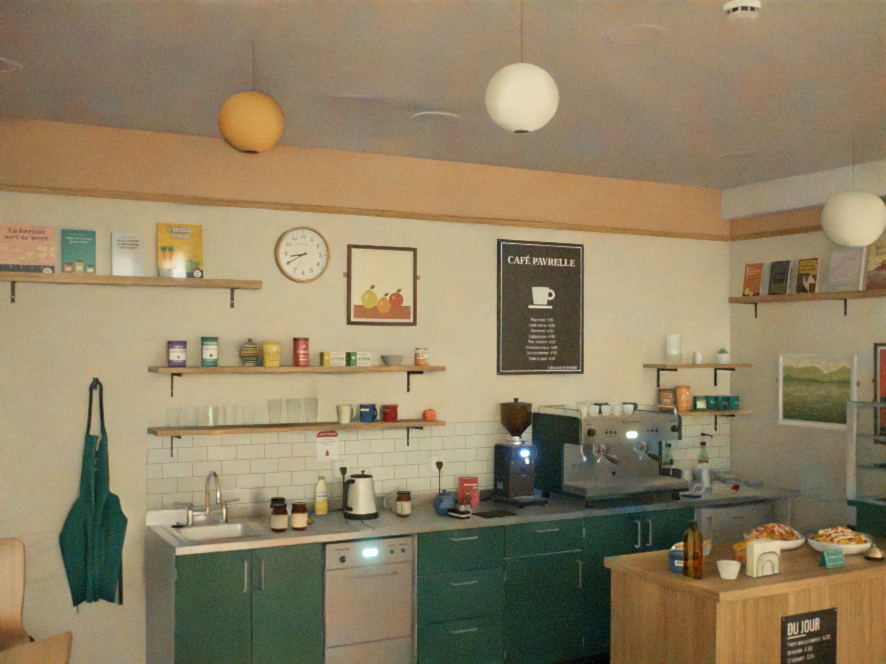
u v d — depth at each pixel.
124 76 3.960
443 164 5.770
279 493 5.271
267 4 3.114
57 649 2.317
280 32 3.396
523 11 3.171
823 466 6.078
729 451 6.767
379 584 4.908
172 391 5.000
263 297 5.254
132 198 4.931
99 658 4.835
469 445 5.816
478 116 4.646
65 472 4.776
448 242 5.778
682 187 6.613
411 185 5.671
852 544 4.188
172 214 5.035
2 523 4.640
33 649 2.360
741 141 5.169
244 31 3.386
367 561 4.879
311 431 5.360
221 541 4.553
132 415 4.929
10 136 4.680
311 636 4.716
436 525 5.015
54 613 4.742
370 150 5.478
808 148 5.334
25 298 4.703
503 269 5.934
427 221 5.716
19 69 3.836
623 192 6.381
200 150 5.106
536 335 6.037
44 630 4.719
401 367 5.369
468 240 5.841
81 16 3.225
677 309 6.578
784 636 3.763
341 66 3.815
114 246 4.865
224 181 5.163
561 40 3.472
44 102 4.388
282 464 5.281
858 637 3.967
